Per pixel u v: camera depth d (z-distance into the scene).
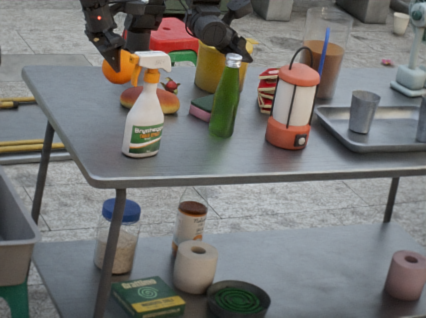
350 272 3.010
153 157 2.402
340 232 3.221
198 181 2.360
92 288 2.737
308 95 2.520
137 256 2.919
